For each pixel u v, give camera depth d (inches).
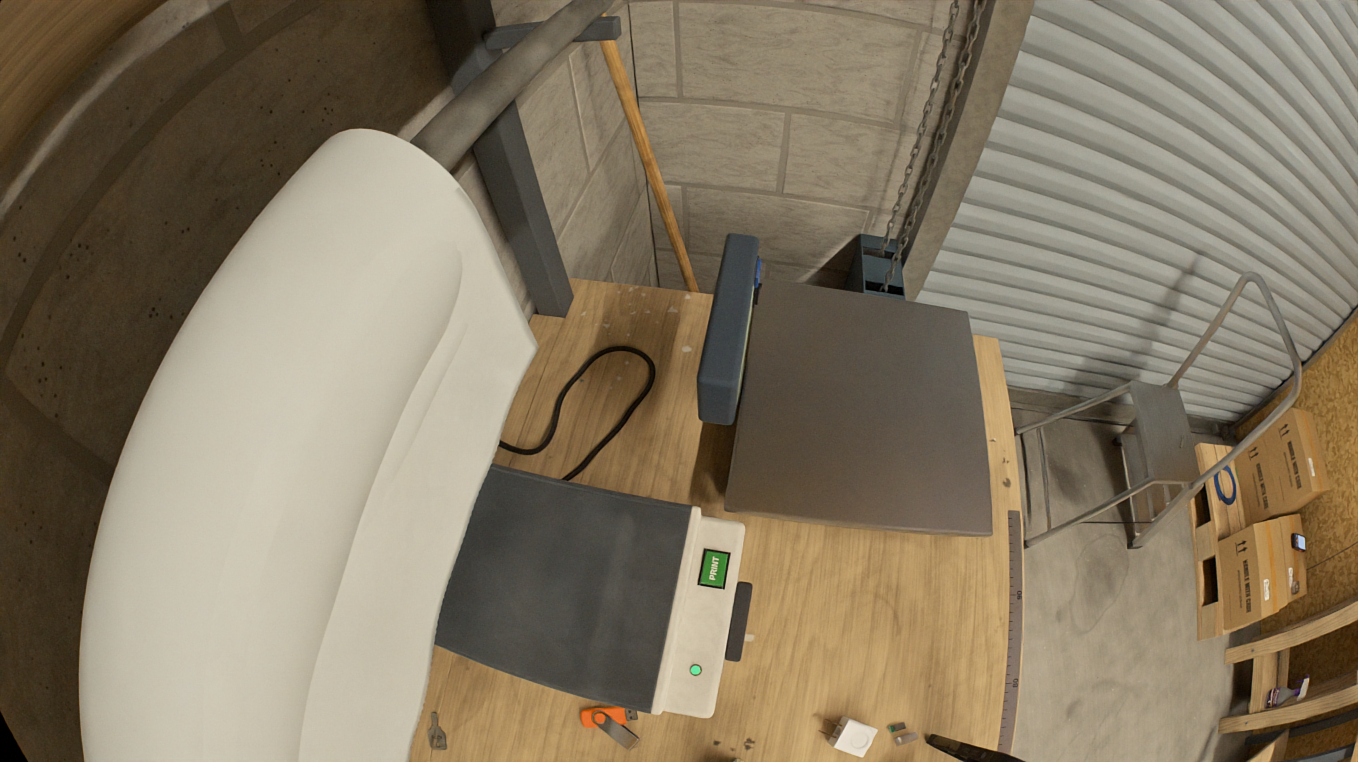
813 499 17.22
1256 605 25.96
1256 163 19.59
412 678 5.28
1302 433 29.45
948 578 16.91
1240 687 26.88
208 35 4.75
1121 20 18.53
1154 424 36.06
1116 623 40.34
